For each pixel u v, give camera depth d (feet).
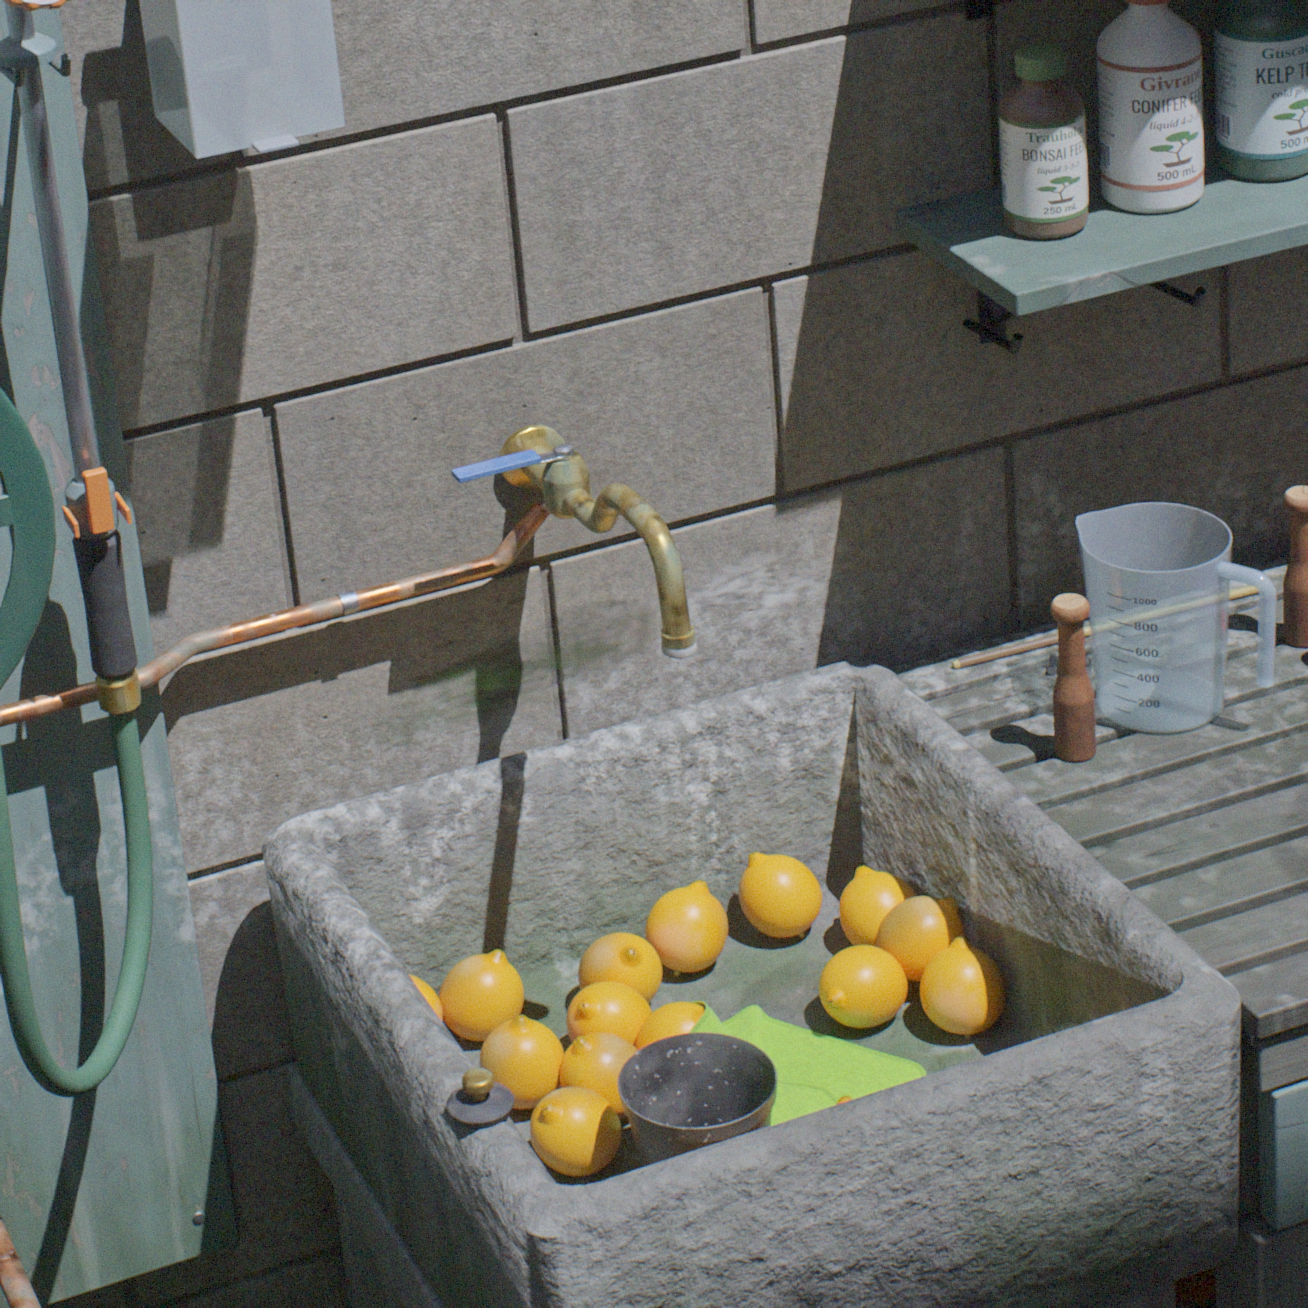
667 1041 8.525
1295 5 9.073
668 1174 7.616
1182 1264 8.244
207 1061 9.225
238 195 8.533
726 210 9.070
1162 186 9.044
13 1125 9.064
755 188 9.082
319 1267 9.688
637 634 9.403
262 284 8.636
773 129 9.044
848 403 9.414
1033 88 8.882
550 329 9.017
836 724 9.453
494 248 8.847
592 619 9.333
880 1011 8.930
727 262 9.123
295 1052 9.189
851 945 9.349
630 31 8.792
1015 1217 7.990
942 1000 8.874
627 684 9.444
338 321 8.748
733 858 9.462
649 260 9.033
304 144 8.584
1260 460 10.013
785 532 9.476
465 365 8.931
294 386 8.762
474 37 8.634
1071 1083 7.914
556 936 9.324
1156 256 8.854
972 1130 7.849
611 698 9.439
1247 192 9.176
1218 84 9.208
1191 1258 8.248
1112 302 9.633
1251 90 9.122
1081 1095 7.938
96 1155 9.189
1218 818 8.813
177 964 9.092
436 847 9.096
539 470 8.943
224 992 9.280
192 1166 9.315
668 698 9.509
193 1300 9.575
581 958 9.134
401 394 8.889
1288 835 8.753
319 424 8.829
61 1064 9.058
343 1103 8.802
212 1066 9.239
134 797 8.623
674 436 9.239
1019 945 8.838
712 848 9.426
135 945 8.655
